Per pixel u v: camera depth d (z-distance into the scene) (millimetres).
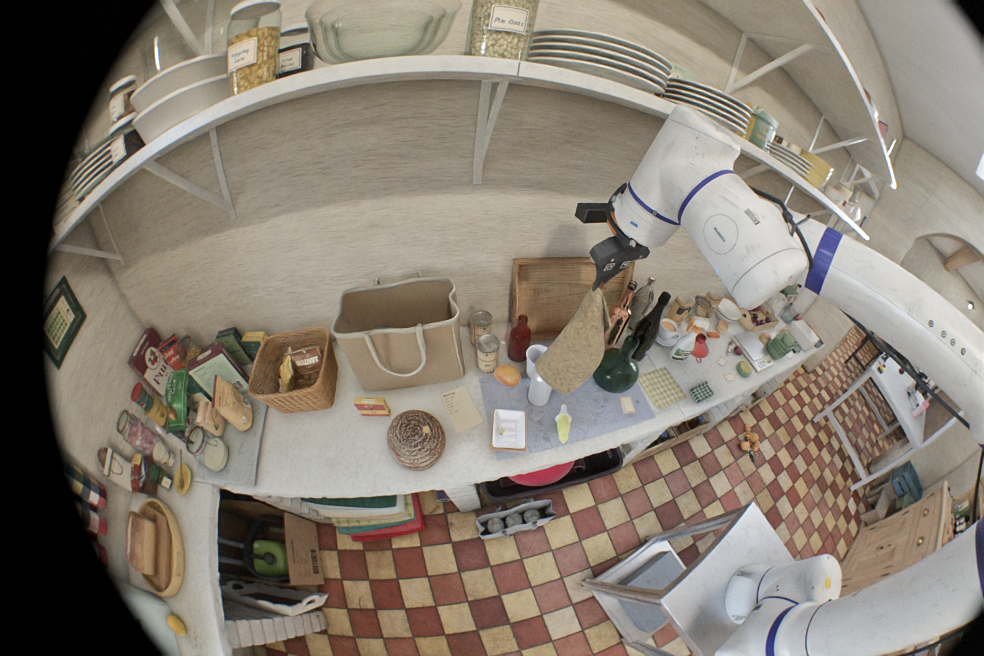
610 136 683
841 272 237
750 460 1622
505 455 724
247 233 465
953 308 107
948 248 1393
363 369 670
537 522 1001
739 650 223
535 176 714
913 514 607
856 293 224
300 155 427
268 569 505
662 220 347
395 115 474
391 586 808
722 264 272
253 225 463
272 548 589
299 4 164
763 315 1537
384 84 410
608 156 728
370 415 702
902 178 1062
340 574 754
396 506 880
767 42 434
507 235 823
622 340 1136
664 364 1084
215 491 343
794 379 2334
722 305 1445
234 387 487
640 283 1181
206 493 308
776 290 244
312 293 692
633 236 385
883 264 191
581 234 907
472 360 932
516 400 855
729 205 248
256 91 137
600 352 655
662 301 878
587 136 667
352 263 691
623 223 385
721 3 349
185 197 271
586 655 722
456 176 642
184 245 339
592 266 1004
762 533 592
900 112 664
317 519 820
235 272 505
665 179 300
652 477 1482
